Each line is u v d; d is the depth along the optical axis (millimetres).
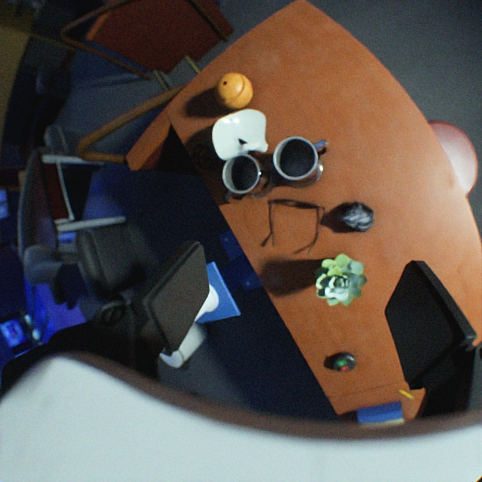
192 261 76
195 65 1440
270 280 564
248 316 1473
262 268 569
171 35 1176
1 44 1062
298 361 1358
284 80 440
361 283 383
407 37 801
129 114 574
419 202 362
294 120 455
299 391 1403
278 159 410
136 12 837
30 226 1605
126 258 1784
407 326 53
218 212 1420
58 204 1306
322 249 487
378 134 376
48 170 1303
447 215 331
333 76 386
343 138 415
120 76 1659
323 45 371
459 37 571
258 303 1415
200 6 972
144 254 1862
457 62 669
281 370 1439
